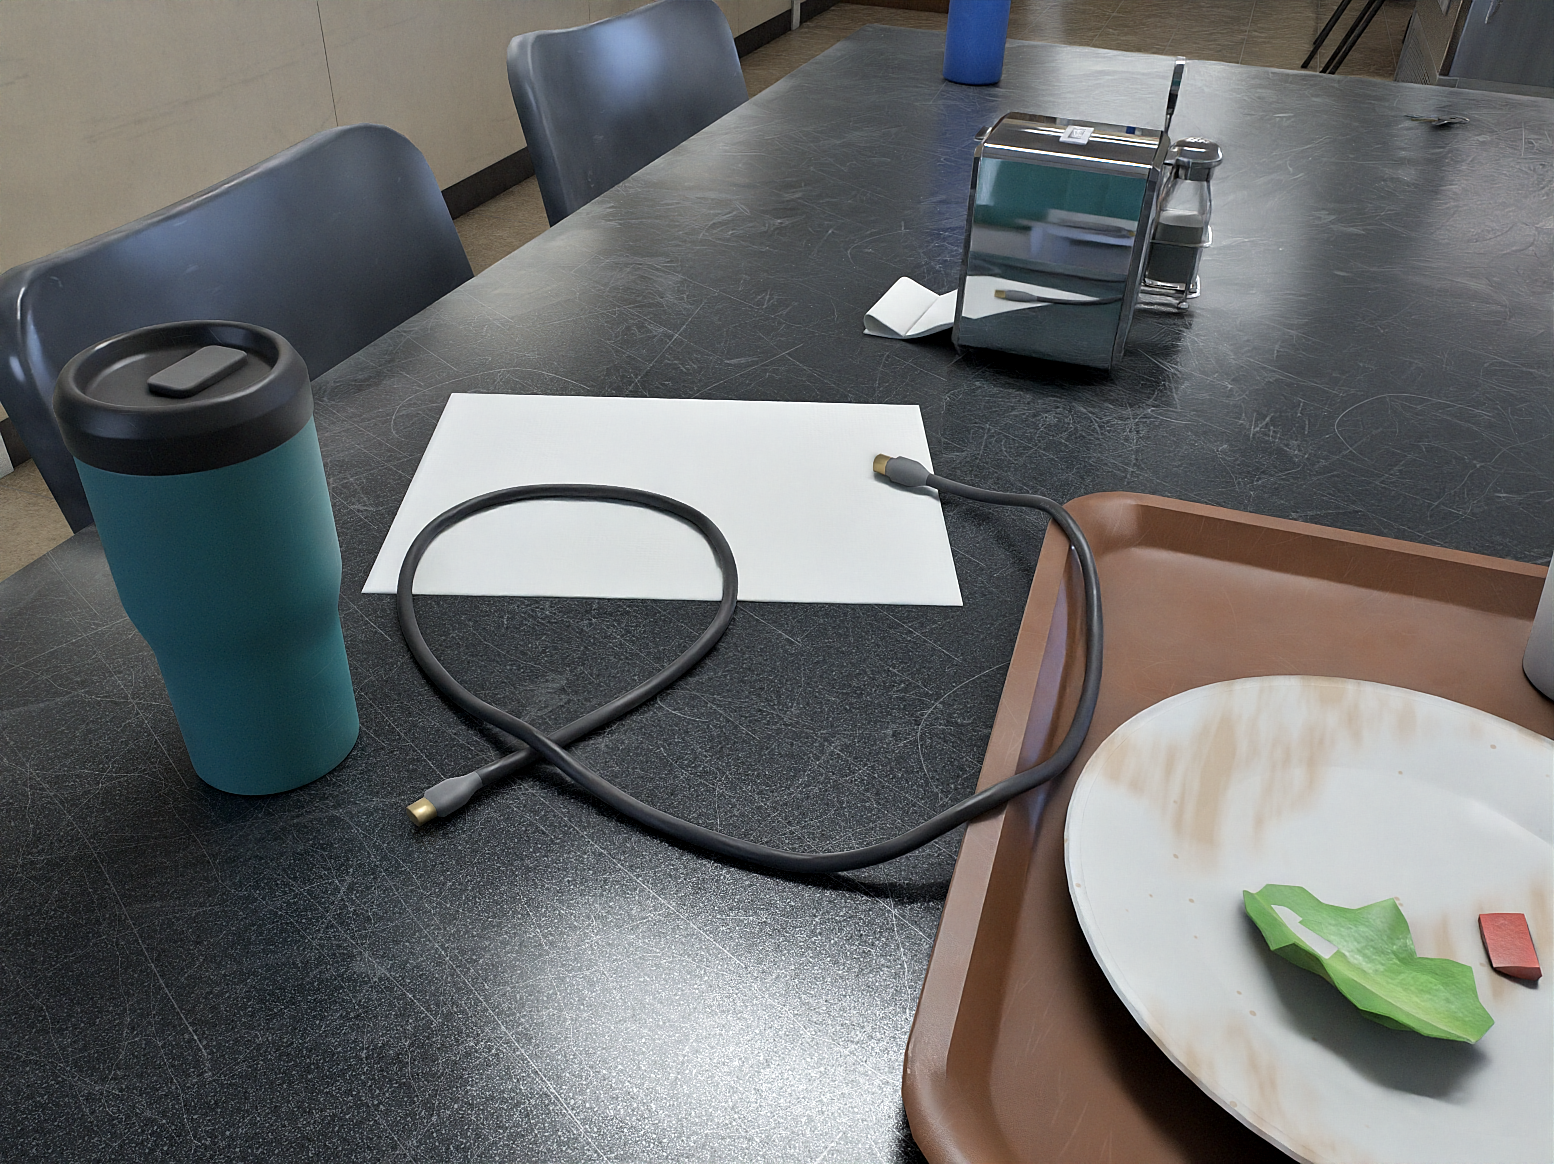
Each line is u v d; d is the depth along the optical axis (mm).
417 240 1036
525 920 459
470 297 931
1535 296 1010
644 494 694
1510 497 741
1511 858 490
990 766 503
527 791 513
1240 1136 396
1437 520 716
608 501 700
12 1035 413
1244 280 1016
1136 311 954
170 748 527
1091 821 478
